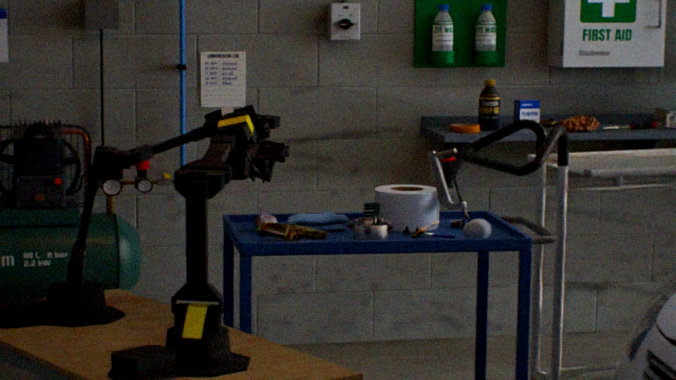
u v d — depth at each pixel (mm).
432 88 6011
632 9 5928
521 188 6141
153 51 5796
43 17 5704
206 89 5850
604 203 6214
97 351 3655
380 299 6110
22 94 5735
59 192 5480
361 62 5945
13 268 5398
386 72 5968
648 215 6256
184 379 3429
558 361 4621
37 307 3897
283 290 6033
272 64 5884
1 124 5739
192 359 3482
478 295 4389
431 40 5970
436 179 4187
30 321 3895
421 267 6119
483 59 5936
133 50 5782
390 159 6026
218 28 5826
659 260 6296
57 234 5451
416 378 5617
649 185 4633
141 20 5770
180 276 5952
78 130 5793
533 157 4719
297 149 5954
